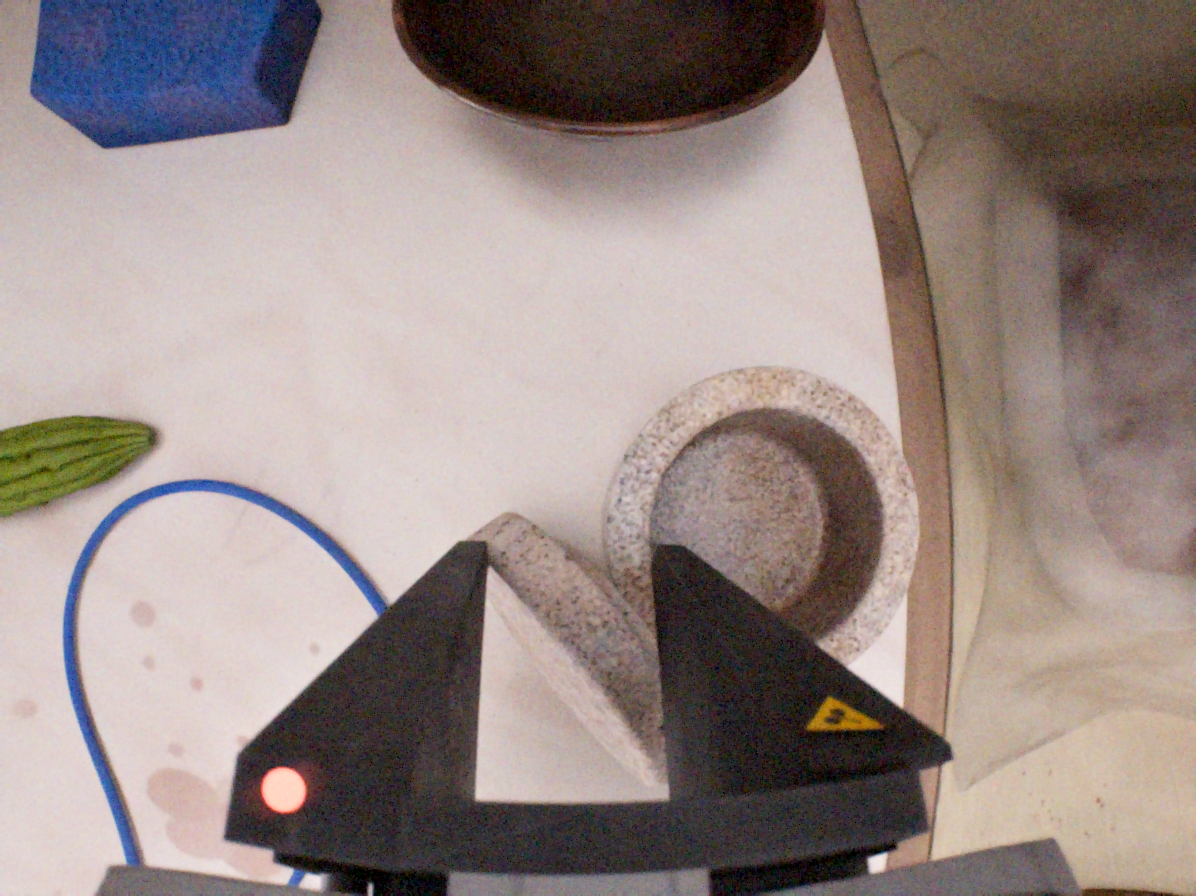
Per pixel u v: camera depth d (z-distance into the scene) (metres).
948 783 0.220
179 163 0.242
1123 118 0.245
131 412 0.233
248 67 0.203
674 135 0.185
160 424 0.232
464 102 0.174
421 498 0.230
